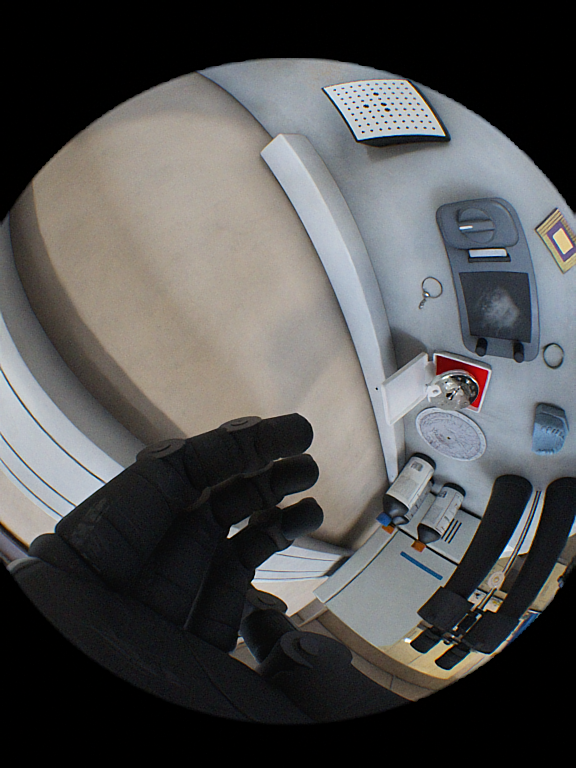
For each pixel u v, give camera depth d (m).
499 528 0.159
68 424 0.080
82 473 0.090
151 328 0.149
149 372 0.158
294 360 0.249
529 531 0.170
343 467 0.396
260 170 0.140
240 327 0.198
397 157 0.081
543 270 0.052
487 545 0.156
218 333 0.187
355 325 0.261
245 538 0.066
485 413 0.209
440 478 0.414
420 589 0.294
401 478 0.401
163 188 0.101
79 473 0.088
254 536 0.067
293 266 0.209
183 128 0.062
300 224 0.194
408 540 0.422
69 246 0.070
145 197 0.096
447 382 0.209
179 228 0.130
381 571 0.391
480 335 0.145
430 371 0.252
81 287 0.096
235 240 0.164
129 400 0.152
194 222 0.135
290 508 0.078
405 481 0.387
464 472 0.321
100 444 0.101
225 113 0.068
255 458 0.064
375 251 0.193
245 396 0.224
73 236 0.069
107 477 0.103
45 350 0.078
